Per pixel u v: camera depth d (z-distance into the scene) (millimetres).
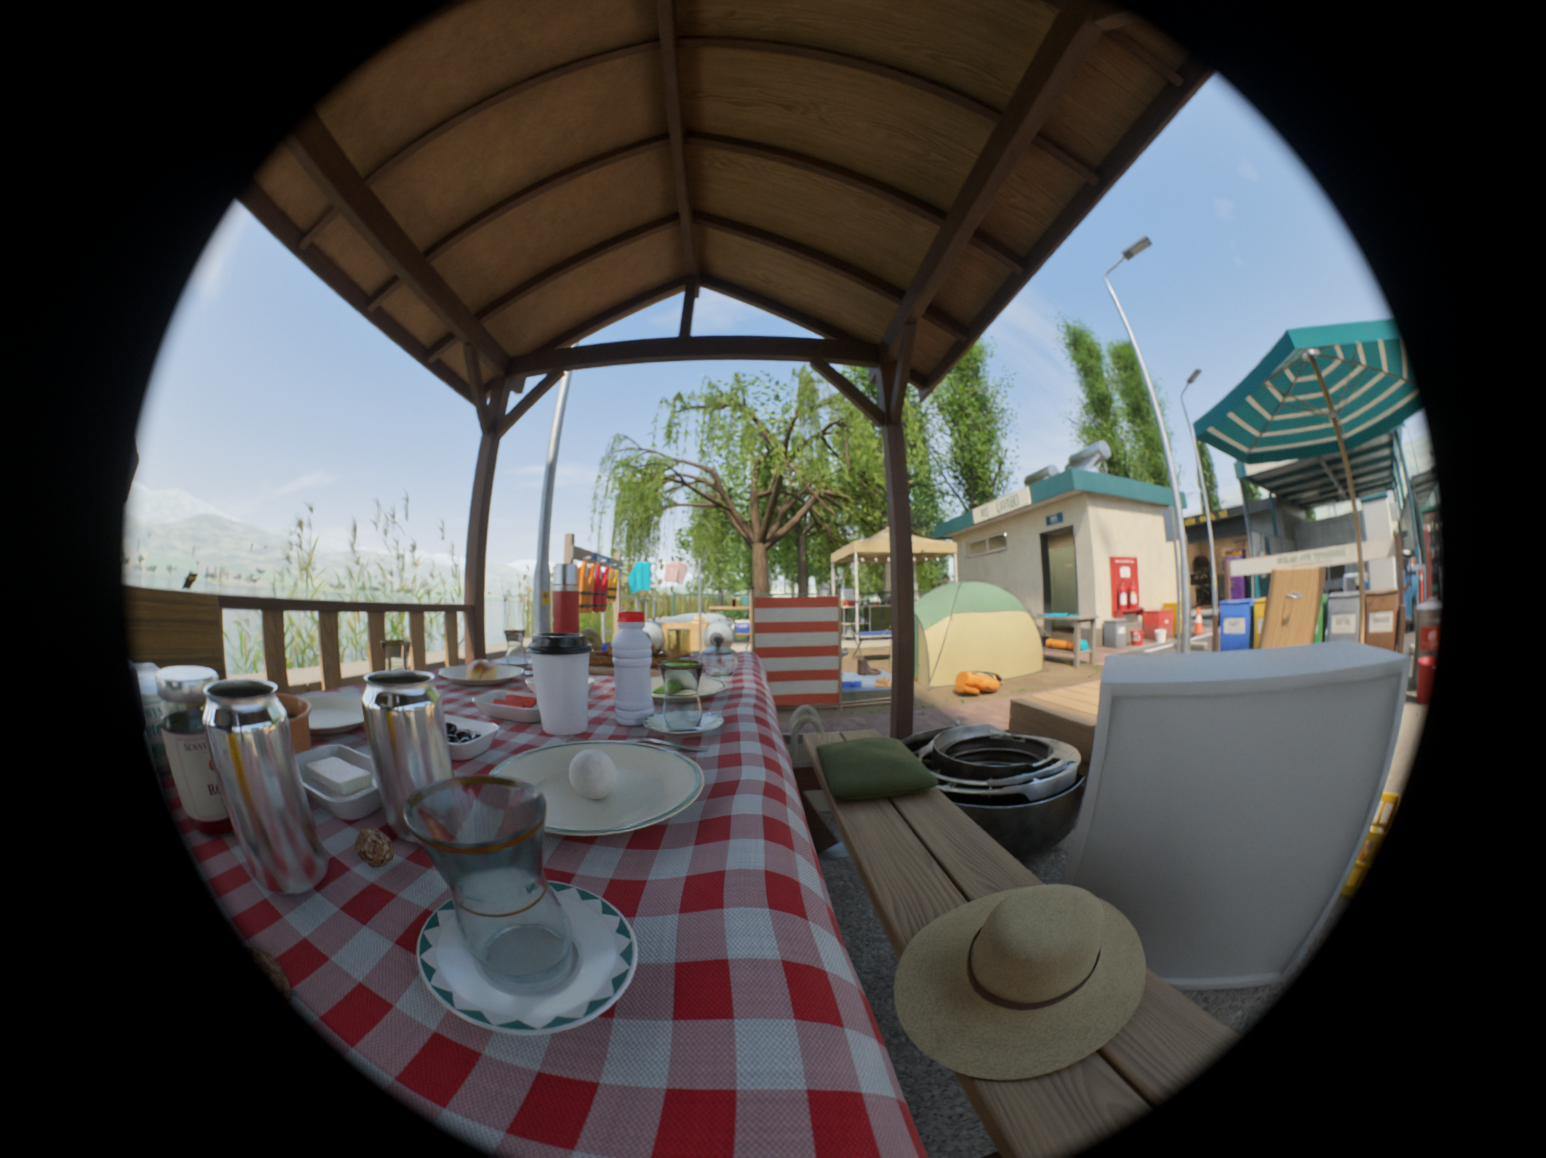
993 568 8277
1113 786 506
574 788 271
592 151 928
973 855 555
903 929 397
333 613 752
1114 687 532
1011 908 301
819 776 1027
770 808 289
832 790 848
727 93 785
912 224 1193
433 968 59
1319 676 205
